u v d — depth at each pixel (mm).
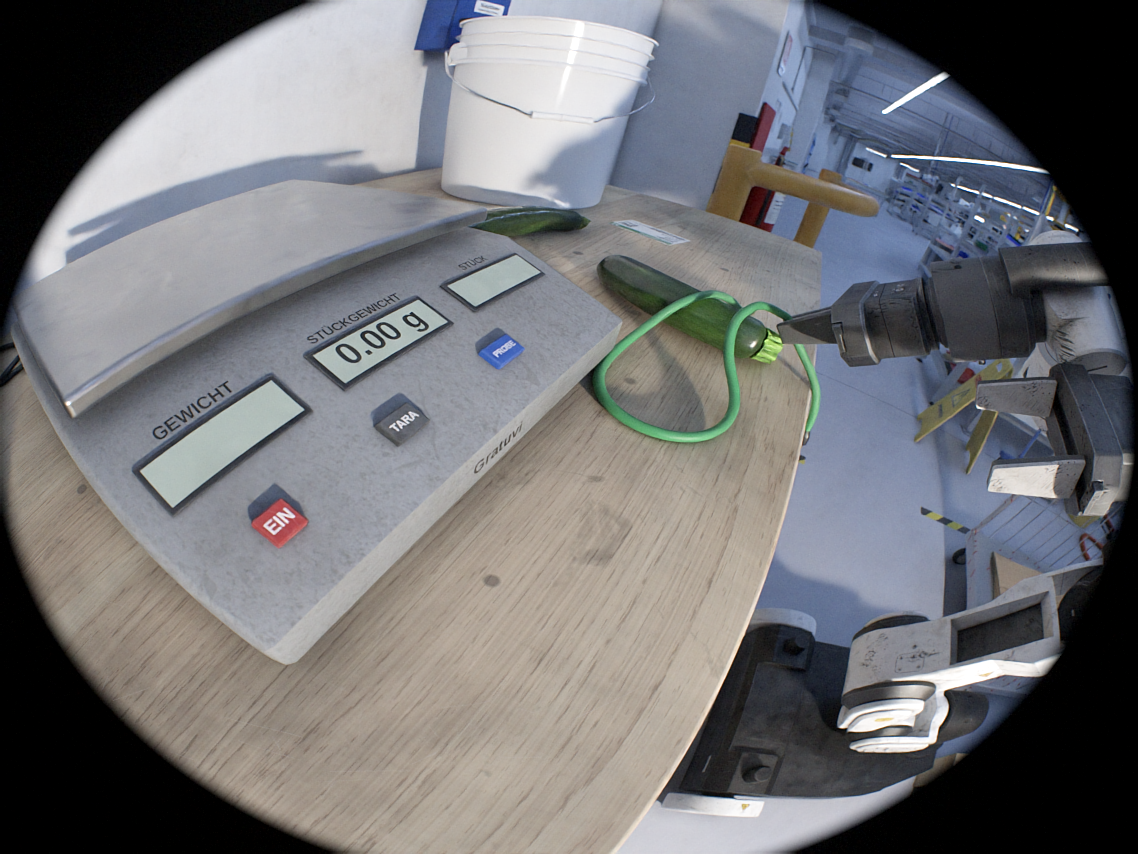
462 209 312
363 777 128
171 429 157
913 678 431
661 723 170
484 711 166
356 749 139
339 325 228
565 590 221
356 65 542
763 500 286
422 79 689
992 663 363
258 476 170
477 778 139
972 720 558
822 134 19979
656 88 1413
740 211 1052
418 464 211
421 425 217
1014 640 378
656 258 582
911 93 4178
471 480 243
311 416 196
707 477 295
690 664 196
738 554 251
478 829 117
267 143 533
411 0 483
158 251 223
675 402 349
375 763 136
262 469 172
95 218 353
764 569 245
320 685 159
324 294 241
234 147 486
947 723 572
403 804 122
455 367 251
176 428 158
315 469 185
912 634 492
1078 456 148
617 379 360
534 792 137
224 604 135
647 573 235
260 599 144
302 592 155
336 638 180
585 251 560
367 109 648
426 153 865
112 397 155
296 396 195
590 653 196
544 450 292
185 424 162
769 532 266
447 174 680
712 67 1258
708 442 321
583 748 157
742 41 1119
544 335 299
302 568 160
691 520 266
